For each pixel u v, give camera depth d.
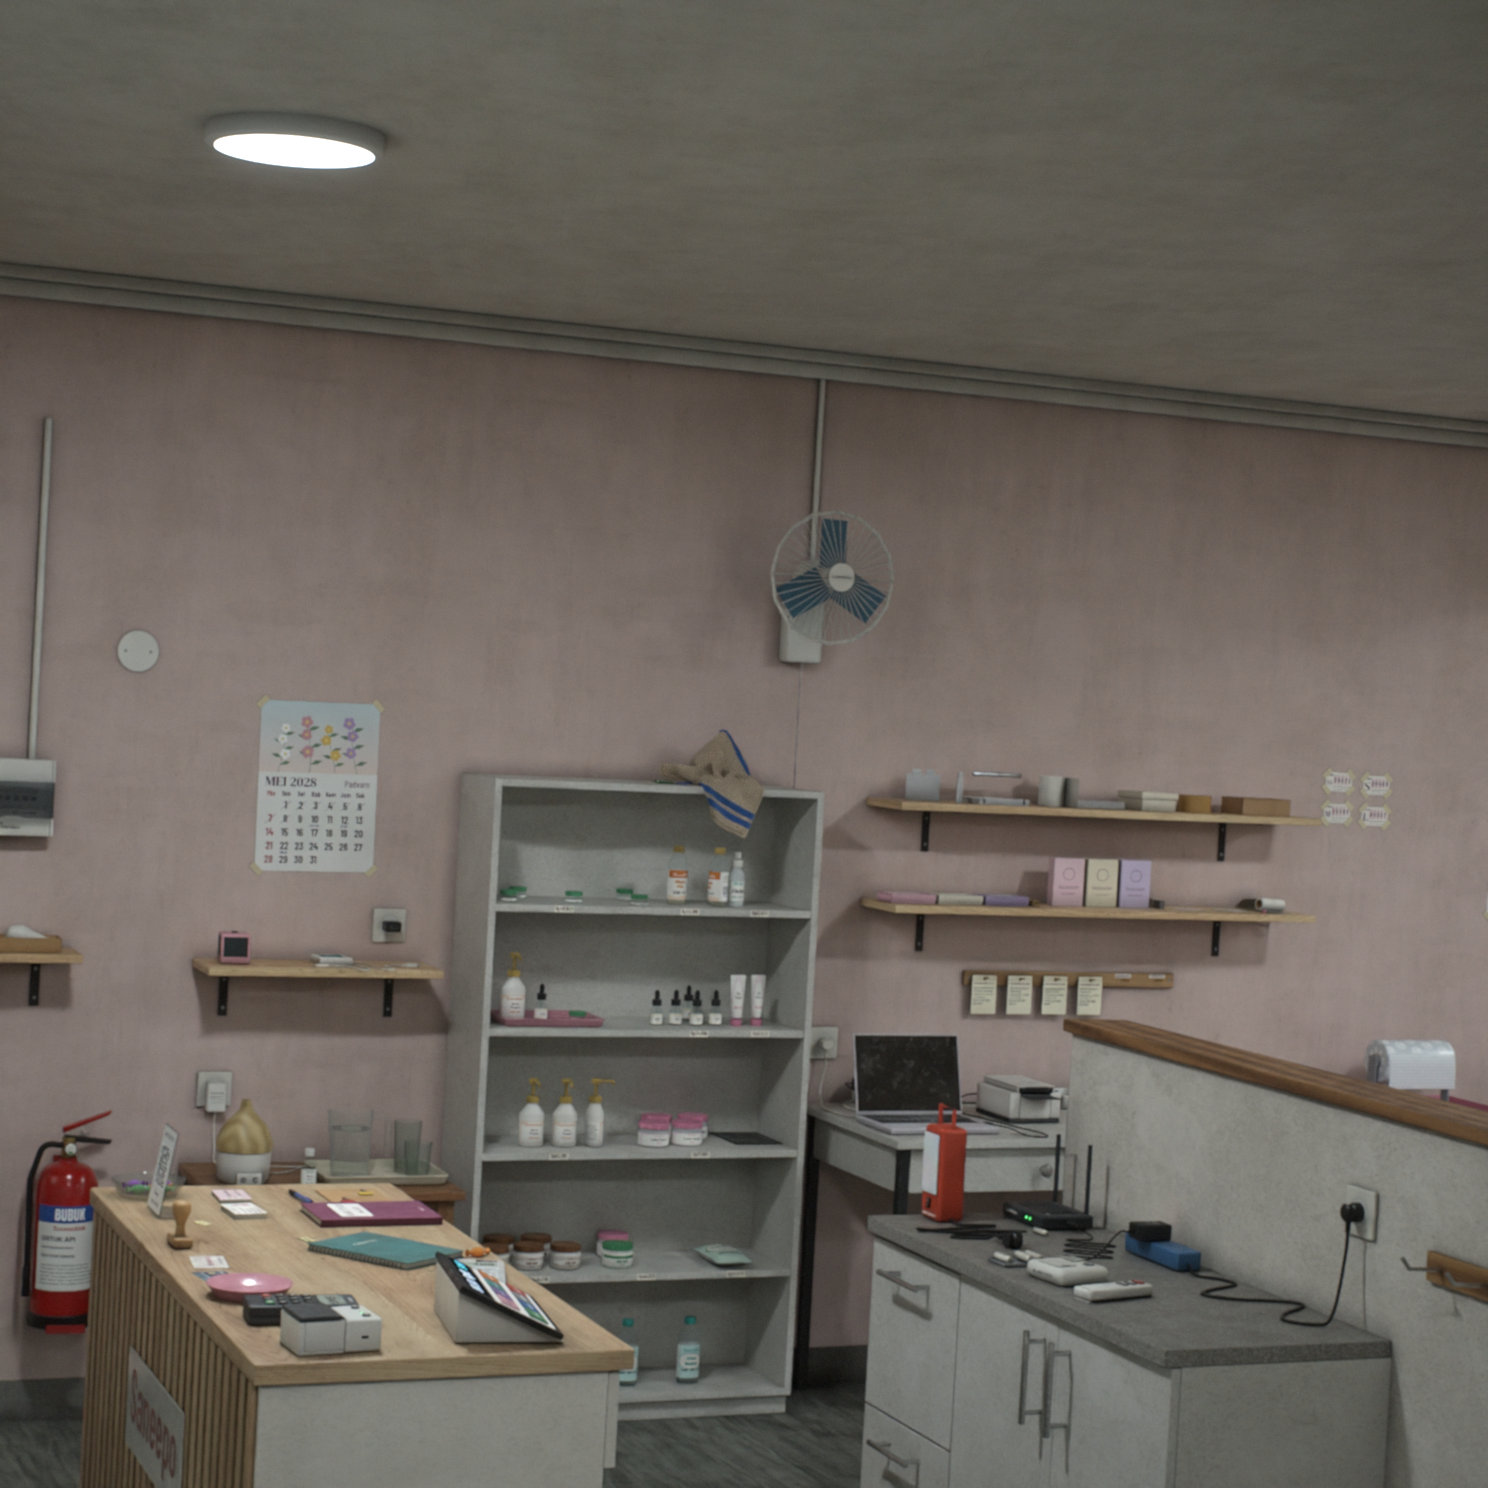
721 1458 6.774
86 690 6.749
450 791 7.105
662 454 7.285
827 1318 7.567
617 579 7.252
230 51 4.176
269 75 4.331
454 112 4.536
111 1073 6.809
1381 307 6.083
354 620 6.992
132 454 6.767
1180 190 4.858
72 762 6.743
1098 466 7.776
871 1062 7.253
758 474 7.390
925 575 7.588
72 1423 6.762
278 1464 3.835
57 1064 6.759
